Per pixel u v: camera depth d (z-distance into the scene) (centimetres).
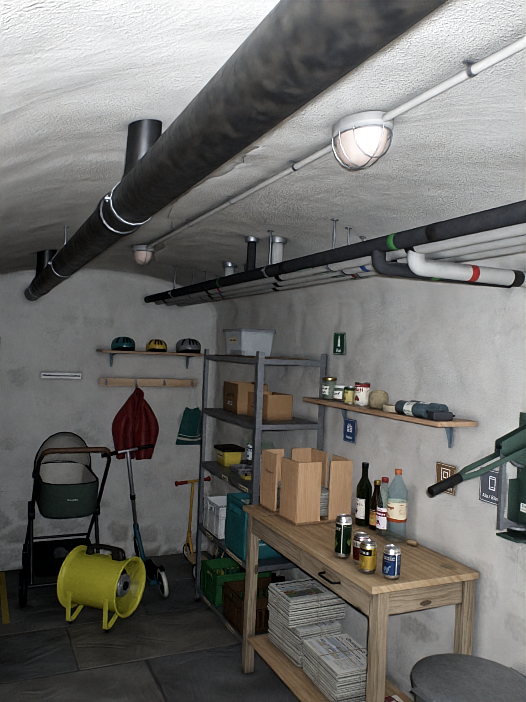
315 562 264.4
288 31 67.4
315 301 370.2
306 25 64.5
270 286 324.8
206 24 101.0
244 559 347.1
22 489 463.5
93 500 408.7
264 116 83.4
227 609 369.0
